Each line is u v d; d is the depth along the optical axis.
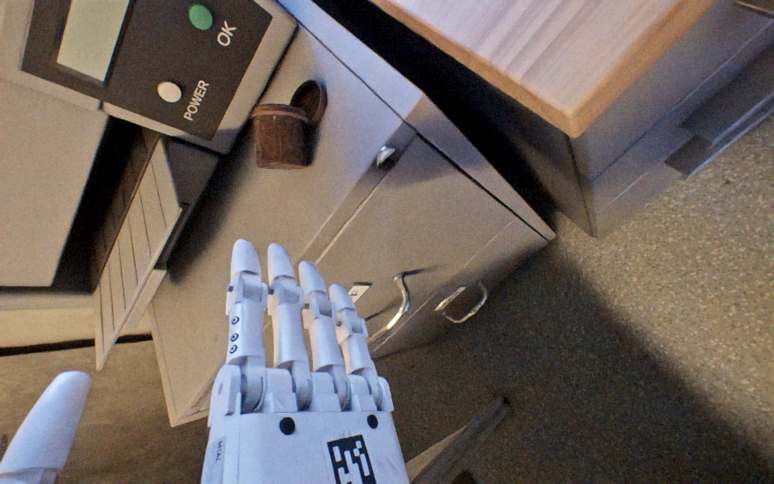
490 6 0.156
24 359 0.908
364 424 0.127
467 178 0.328
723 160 0.618
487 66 0.157
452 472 0.500
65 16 0.213
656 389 0.643
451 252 0.463
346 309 0.179
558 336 0.755
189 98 0.288
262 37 0.284
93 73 0.241
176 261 0.423
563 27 0.134
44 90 0.235
